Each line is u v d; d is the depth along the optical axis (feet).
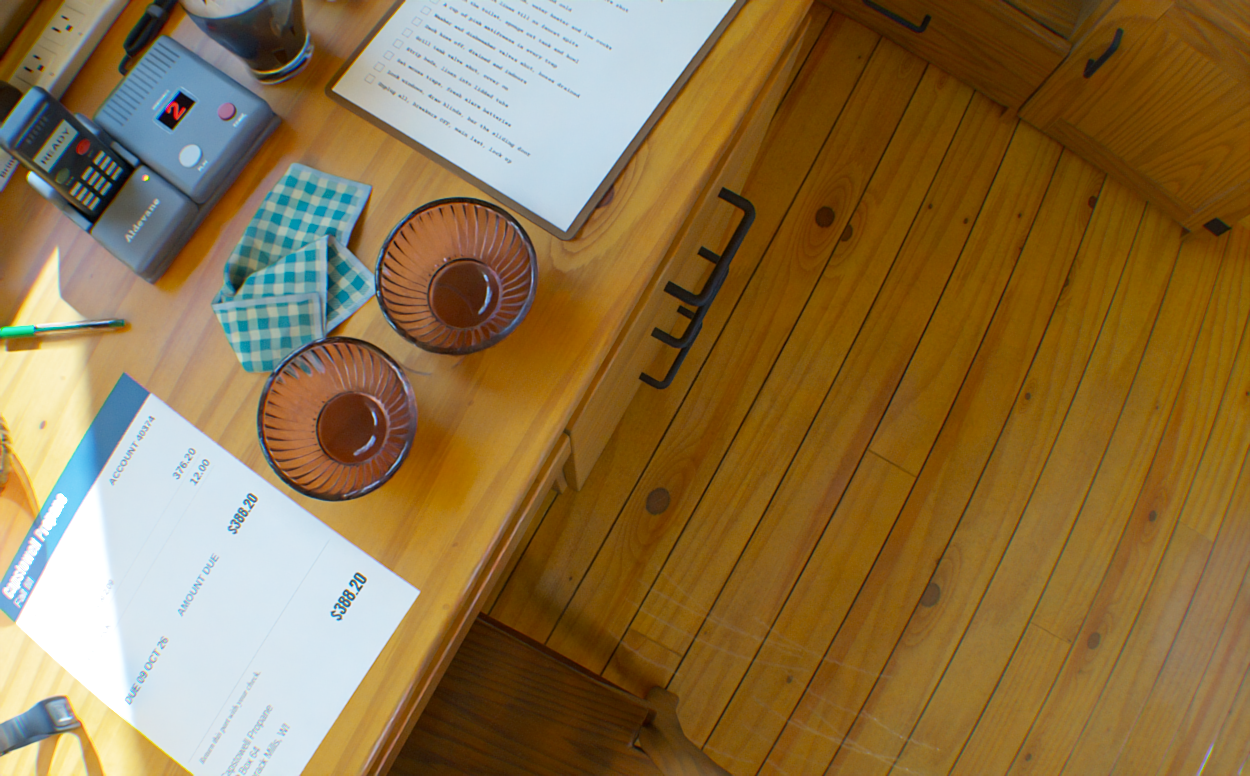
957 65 4.789
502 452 2.328
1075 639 4.718
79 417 2.311
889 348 4.926
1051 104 4.618
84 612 2.232
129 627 2.231
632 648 4.664
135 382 2.328
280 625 2.247
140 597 2.244
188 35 2.483
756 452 4.825
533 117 2.447
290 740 2.204
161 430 2.311
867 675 4.667
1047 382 4.922
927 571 4.754
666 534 4.752
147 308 2.360
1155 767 4.605
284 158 2.430
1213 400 4.937
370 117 2.442
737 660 4.667
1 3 2.358
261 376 2.341
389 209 2.414
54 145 1.954
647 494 4.781
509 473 2.321
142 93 2.315
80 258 2.376
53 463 2.290
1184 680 4.685
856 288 4.969
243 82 2.462
